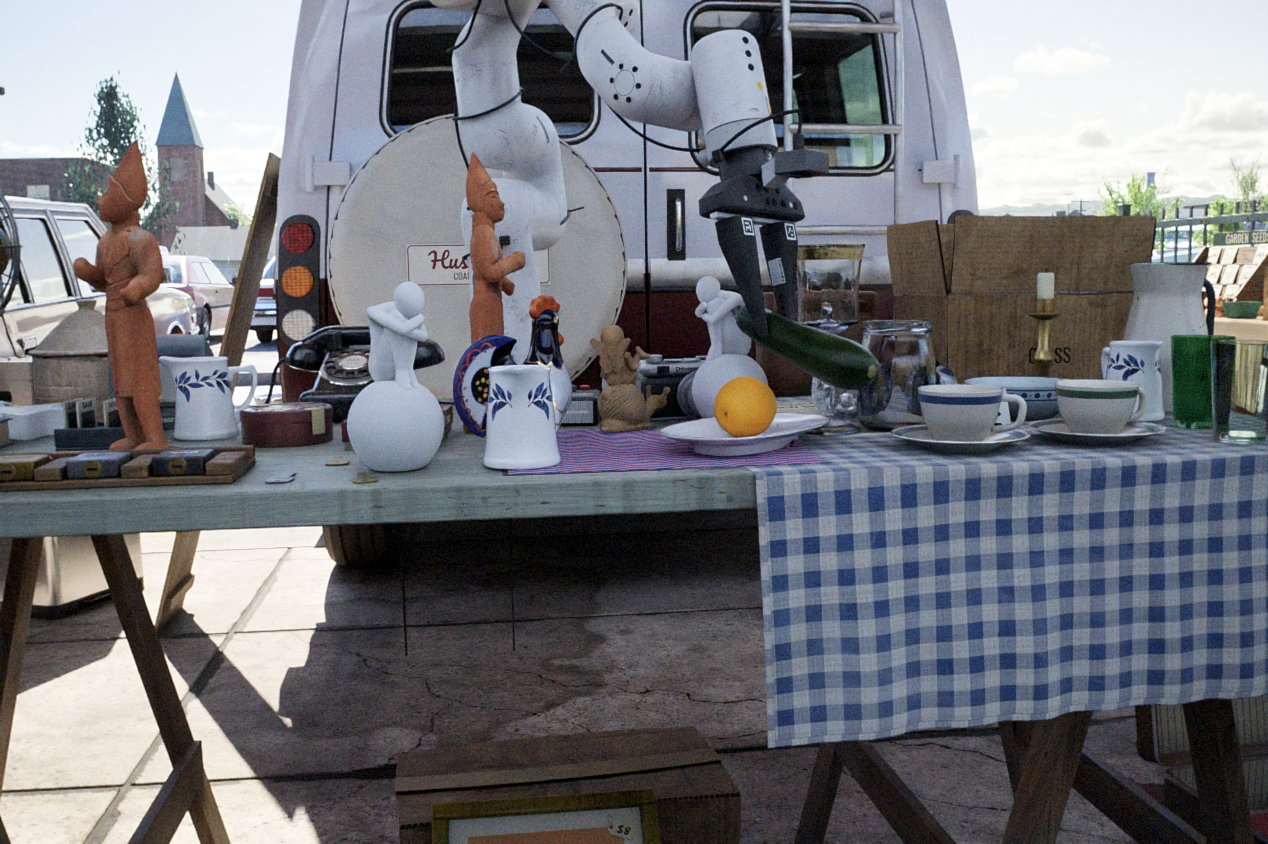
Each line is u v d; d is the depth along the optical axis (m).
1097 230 1.608
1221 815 1.274
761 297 1.213
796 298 1.726
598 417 1.449
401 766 1.733
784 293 1.254
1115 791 1.567
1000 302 1.617
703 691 2.662
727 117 1.217
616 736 1.836
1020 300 1.621
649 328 3.098
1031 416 1.401
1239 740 2.035
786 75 2.959
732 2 3.043
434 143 2.705
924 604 1.097
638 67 1.232
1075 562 1.117
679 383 1.466
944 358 1.632
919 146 3.147
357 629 3.178
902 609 1.092
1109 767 1.602
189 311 6.918
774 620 1.073
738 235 1.193
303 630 3.174
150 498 0.999
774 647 1.075
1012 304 1.620
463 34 1.518
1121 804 1.552
